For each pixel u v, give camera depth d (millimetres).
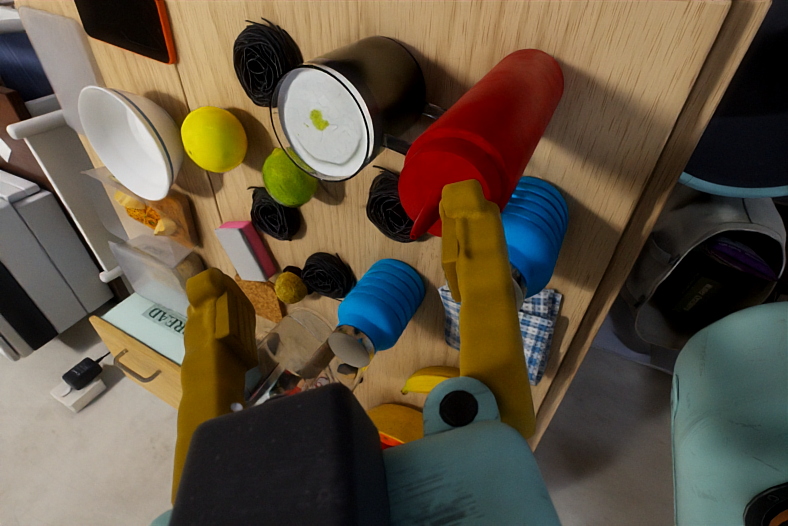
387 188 408
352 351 416
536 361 438
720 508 224
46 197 866
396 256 482
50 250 902
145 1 426
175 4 422
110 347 814
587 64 284
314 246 544
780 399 181
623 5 257
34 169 859
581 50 281
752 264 724
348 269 538
